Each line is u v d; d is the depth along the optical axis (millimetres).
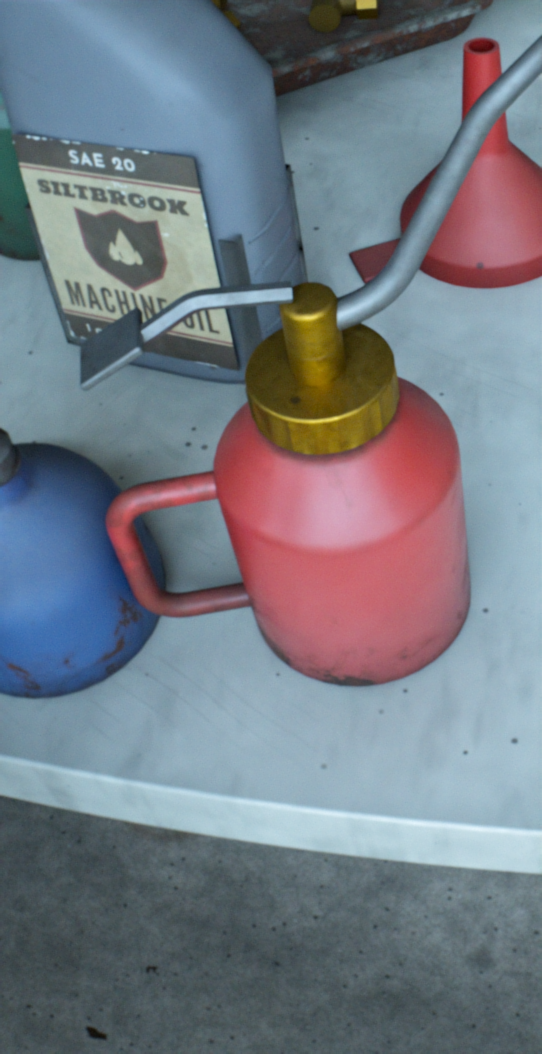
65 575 382
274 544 357
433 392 512
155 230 458
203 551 450
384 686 408
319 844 390
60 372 520
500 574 444
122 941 741
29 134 445
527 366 523
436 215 329
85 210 461
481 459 485
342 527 355
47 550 381
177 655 415
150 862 790
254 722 396
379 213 601
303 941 752
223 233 457
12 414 501
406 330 540
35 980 710
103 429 495
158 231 458
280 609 382
